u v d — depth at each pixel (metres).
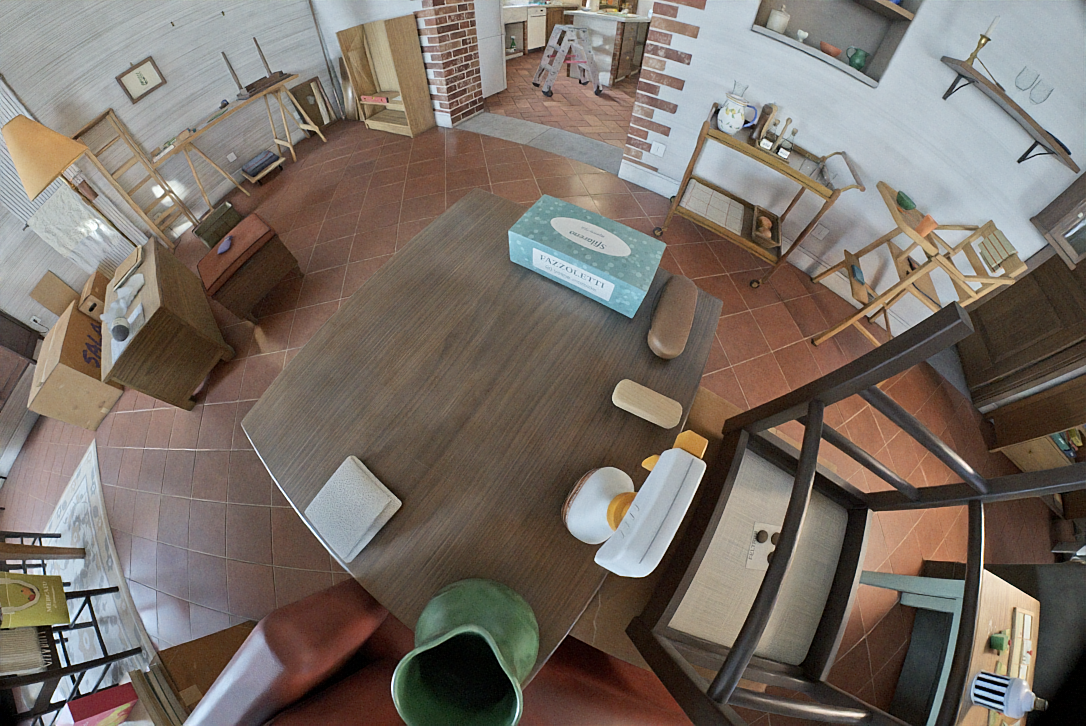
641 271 0.411
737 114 0.895
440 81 1.988
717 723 0.094
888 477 0.245
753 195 1.390
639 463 0.341
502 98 2.759
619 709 0.234
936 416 0.859
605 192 1.775
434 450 0.353
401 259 0.525
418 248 0.539
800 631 0.242
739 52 0.894
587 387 0.397
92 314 0.944
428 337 0.440
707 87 1.120
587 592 0.259
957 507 0.552
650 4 3.562
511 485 0.332
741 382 1.107
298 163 2.263
